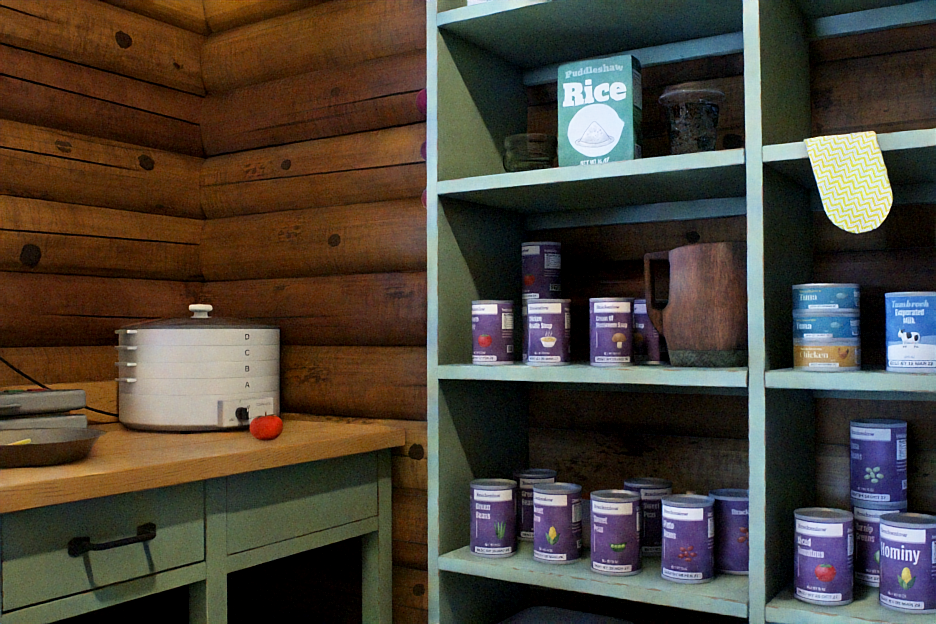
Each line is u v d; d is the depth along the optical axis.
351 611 1.927
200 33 2.245
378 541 1.816
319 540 1.672
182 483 1.374
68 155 1.900
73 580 1.247
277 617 2.062
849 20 1.384
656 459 1.571
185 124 2.162
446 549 1.461
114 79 2.015
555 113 1.692
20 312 1.807
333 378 1.958
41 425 1.605
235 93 2.149
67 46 1.907
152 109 2.082
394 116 1.894
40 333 1.852
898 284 1.363
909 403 1.355
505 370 1.377
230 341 1.754
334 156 1.971
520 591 1.659
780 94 1.268
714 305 1.273
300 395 2.012
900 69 1.369
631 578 1.300
